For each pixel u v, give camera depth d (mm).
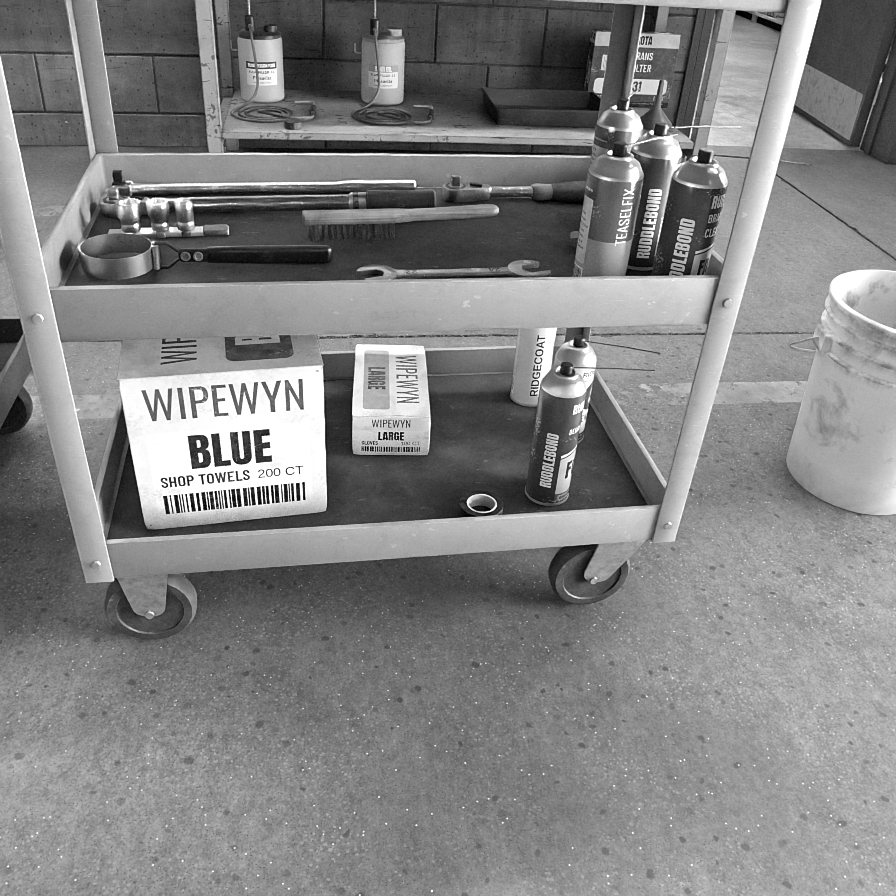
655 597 1352
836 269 2551
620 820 1029
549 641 1263
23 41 2909
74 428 956
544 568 1393
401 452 1330
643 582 1379
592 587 1308
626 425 1355
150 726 1100
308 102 2920
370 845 985
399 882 951
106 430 1642
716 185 947
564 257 1137
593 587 1308
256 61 2803
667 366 1983
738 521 1522
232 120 2706
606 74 1302
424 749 1097
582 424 1373
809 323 2224
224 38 2933
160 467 1103
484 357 1548
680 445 1120
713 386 1073
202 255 1032
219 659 1199
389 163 1318
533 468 1233
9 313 2016
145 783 1033
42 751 1059
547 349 1417
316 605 1296
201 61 2470
